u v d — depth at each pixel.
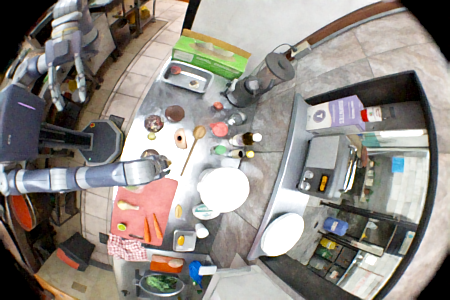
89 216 1.119
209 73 0.673
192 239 0.729
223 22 0.489
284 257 0.448
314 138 0.449
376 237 1.742
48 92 0.408
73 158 1.051
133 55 1.230
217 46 0.613
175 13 1.324
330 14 0.246
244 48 0.675
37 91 0.302
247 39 0.593
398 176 1.751
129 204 0.572
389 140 1.556
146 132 0.631
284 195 0.452
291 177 0.460
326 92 0.383
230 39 0.619
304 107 0.482
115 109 1.241
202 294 0.580
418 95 0.126
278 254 0.423
